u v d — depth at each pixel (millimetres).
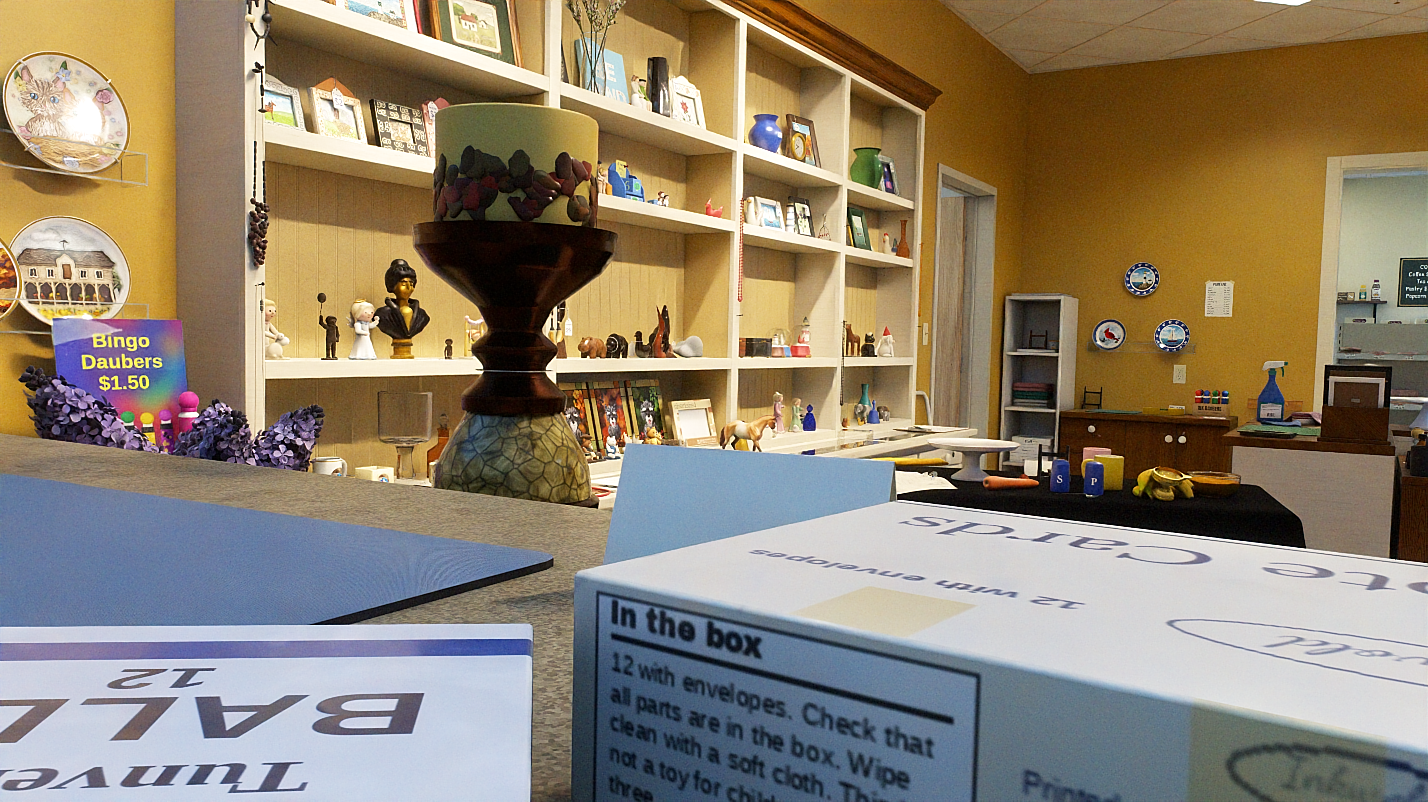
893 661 147
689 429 3463
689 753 169
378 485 575
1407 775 111
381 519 472
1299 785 117
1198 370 6595
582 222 695
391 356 2446
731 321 3548
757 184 4047
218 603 310
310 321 2381
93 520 436
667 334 3385
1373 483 3696
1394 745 112
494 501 530
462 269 671
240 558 371
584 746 183
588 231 677
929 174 5602
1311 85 6227
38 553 371
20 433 1892
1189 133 6570
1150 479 2939
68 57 1905
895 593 173
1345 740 115
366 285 2508
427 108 2500
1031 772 136
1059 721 133
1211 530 2764
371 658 168
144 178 1976
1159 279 6662
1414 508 3638
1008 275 6885
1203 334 6573
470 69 2511
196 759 128
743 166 3822
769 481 332
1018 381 7066
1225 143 6470
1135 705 128
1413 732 115
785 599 167
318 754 130
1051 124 6991
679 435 3390
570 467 701
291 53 2305
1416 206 9629
